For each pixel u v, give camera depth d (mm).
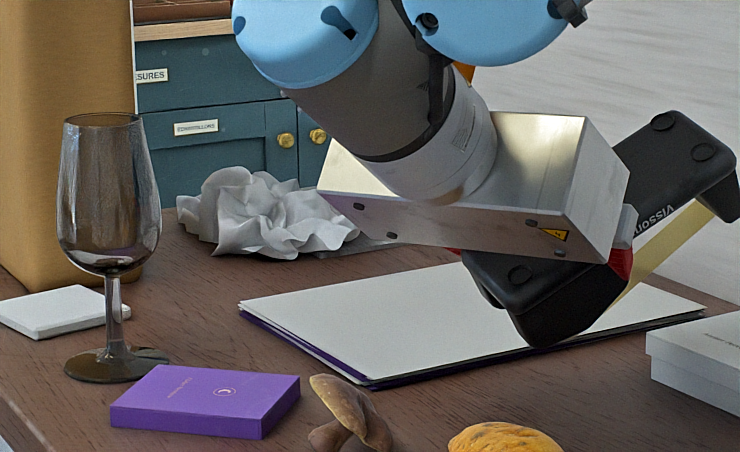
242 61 3092
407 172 721
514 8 522
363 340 998
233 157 3134
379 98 671
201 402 882
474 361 968
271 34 643
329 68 645
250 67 3103
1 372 974
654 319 1037
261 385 907
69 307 1071
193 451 847
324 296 1091
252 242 1220
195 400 885
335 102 665
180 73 3035
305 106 676
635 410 895
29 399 927
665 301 1067
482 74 1358
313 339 1001
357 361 959
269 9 650
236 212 1241
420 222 797
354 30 650
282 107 3154
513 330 1012
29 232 1115
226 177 1279
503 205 743
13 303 1082
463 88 721
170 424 872
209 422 865
